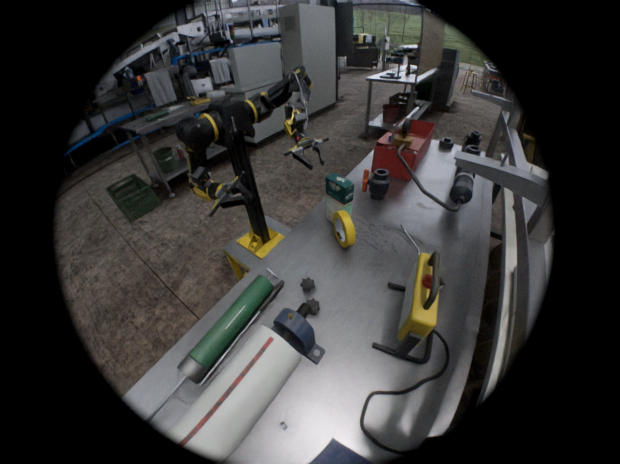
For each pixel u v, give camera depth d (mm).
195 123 687
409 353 448
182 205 2482
